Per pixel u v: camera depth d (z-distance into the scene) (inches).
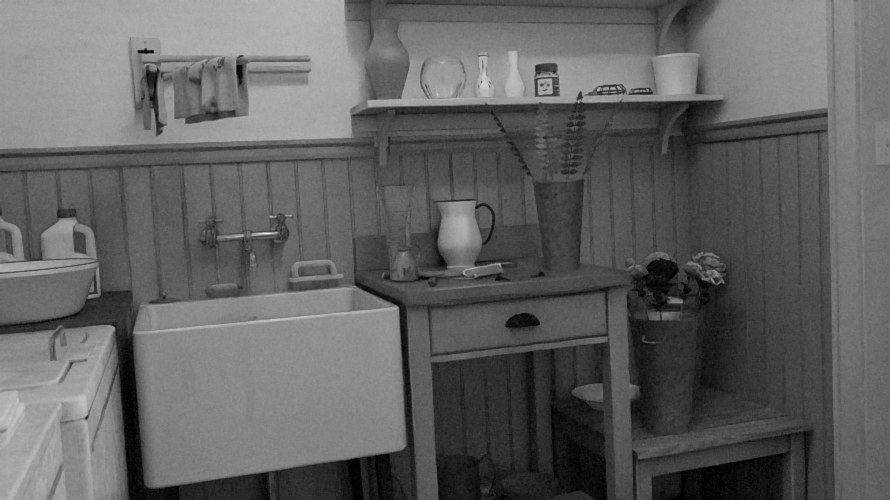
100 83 92.58
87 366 51.85
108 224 93.62
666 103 107.93
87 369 50.92
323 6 99.88
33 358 54.21
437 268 101.48
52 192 91.64
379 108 94.68
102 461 50.41
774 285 101.97
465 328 83.51
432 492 83.16
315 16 99.64
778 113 99.16
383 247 102.94
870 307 89.01
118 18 92.81
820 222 94.21
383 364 79.92
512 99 98.38
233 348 75.40
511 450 110.82
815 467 97.54
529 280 84.56
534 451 110.10
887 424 90.62
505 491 101.40
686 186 117.16
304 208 100.44
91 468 44.43
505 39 107.43
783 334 101.12
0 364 52.72
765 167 101.98
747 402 106.54
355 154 101.65
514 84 101.32
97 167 92.94
